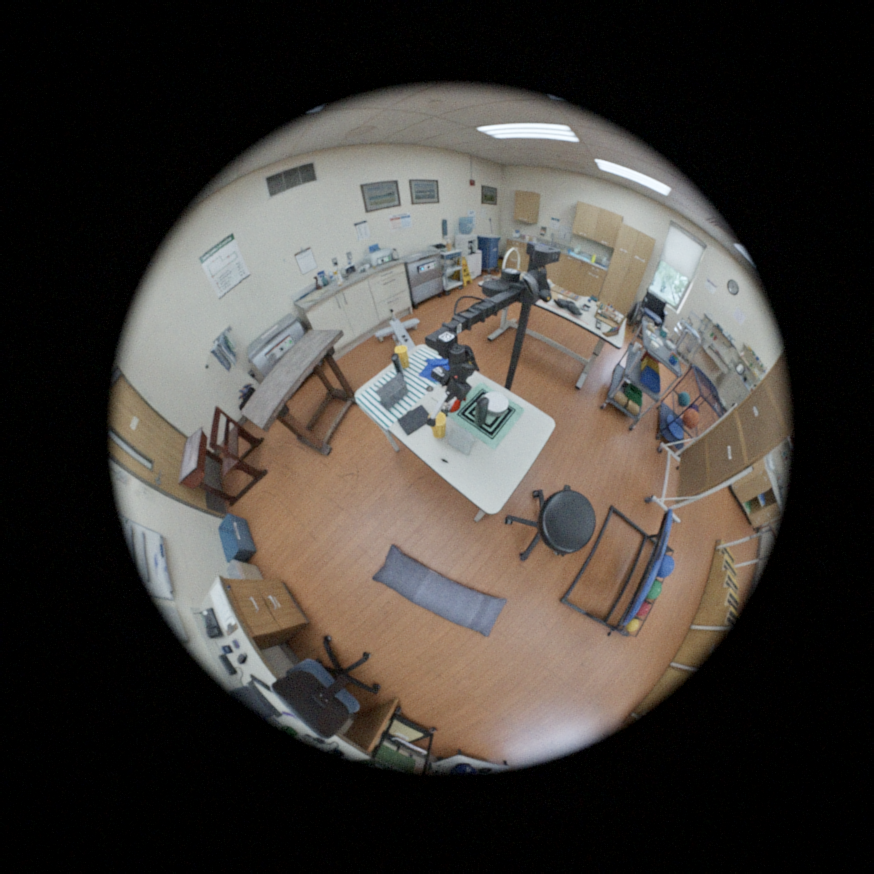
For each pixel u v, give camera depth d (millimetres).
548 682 597
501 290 699
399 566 1121
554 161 1125
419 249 2644
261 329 1628
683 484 998
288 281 1556
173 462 747
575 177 1385
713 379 1860
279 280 1453
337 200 1210
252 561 1093
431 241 2671
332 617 956
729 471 475
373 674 706
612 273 2368
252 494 1458
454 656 834
